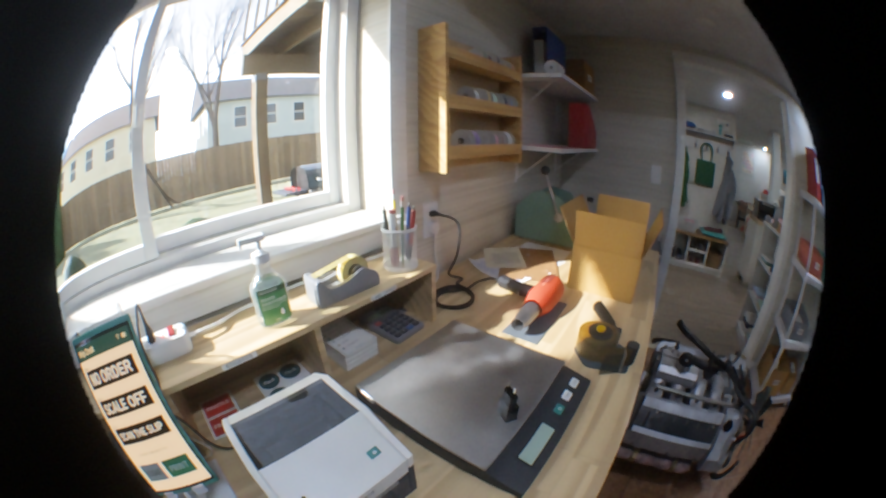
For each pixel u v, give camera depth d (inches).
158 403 8.35
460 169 43.31
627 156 65.41
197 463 8.63
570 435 17.14
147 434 6.85
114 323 7.54
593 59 62.72
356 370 24.44
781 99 26.07
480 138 40.14
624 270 32.56
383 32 28.46
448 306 33.39
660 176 60.90
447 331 27.26
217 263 21.68
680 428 27.48
